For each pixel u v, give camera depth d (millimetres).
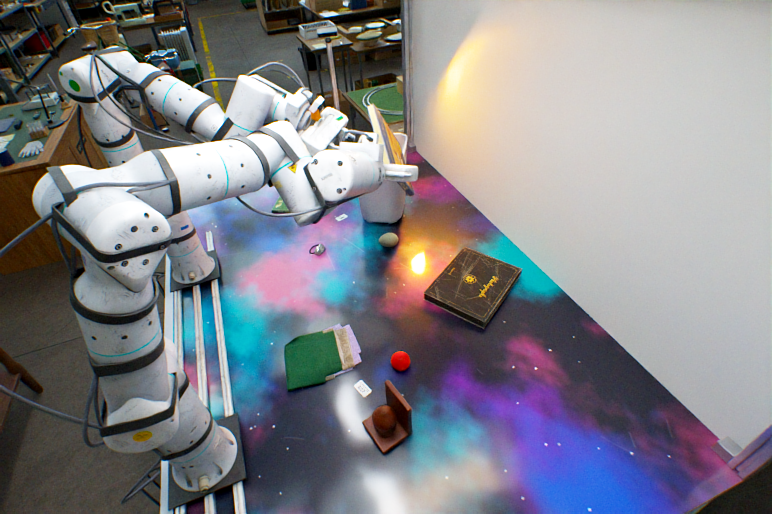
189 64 5688
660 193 983
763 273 823
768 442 878
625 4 932
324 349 1288
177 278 1568
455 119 1793
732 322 909
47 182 560
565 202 1296
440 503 959
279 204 1949
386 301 1453
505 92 1420
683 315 1018
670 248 1000
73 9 11081
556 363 1216
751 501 1608
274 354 1315
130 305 585
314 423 1130
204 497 988
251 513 972
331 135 1175
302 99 1148
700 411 1050
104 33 5002
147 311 611
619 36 968
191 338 1390
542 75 1234
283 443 1094
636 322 1165
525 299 1414
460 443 1060
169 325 1446
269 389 1220
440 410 1132
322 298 1487
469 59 1566
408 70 2051
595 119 1099
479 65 1517
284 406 1175
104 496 1797
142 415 699
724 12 760
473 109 1638
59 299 2779
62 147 2974
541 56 1217
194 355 1335
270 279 1584
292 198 834
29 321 2642
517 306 1393
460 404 1141
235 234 1823
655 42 893
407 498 972
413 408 1142
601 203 1161
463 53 1592
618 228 1130
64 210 533
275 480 1024
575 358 1224
